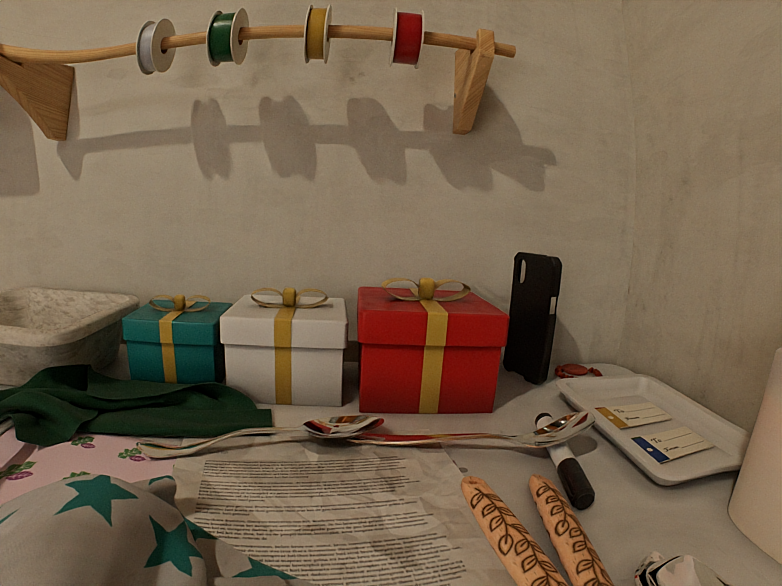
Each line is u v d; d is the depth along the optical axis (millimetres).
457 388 395
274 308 424
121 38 468
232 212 526
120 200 510
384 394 391
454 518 238
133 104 489
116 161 500
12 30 452
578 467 265
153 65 381
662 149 480
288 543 204
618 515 222
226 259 535
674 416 360
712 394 368
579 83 529
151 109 493
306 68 503
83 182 499
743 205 332
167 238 524
